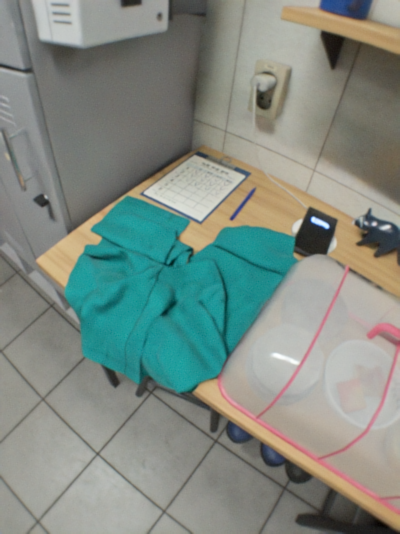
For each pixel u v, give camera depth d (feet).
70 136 1.630
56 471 2.970
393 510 1.019
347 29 1.014
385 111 1.616
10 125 1.605
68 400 3.492
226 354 1.439
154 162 2.457
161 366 1.404
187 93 2.280
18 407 3.357
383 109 1.616
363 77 1.571
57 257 1.763
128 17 1.112
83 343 1.579
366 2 1.049
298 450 1.183
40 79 1.276
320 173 2.185
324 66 1.668
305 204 2.240
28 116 1.413
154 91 1.975
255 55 1.881
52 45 1.219
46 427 3.257
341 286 1.240
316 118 1.929
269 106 2.016
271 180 2.210
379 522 2.456
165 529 2.716
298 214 2.157
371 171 1.916
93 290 1.561
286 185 2.371
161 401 3.601
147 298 1.515
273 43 1.755
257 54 1.868
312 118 1.947
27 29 1.084
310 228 1.975
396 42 0.941
